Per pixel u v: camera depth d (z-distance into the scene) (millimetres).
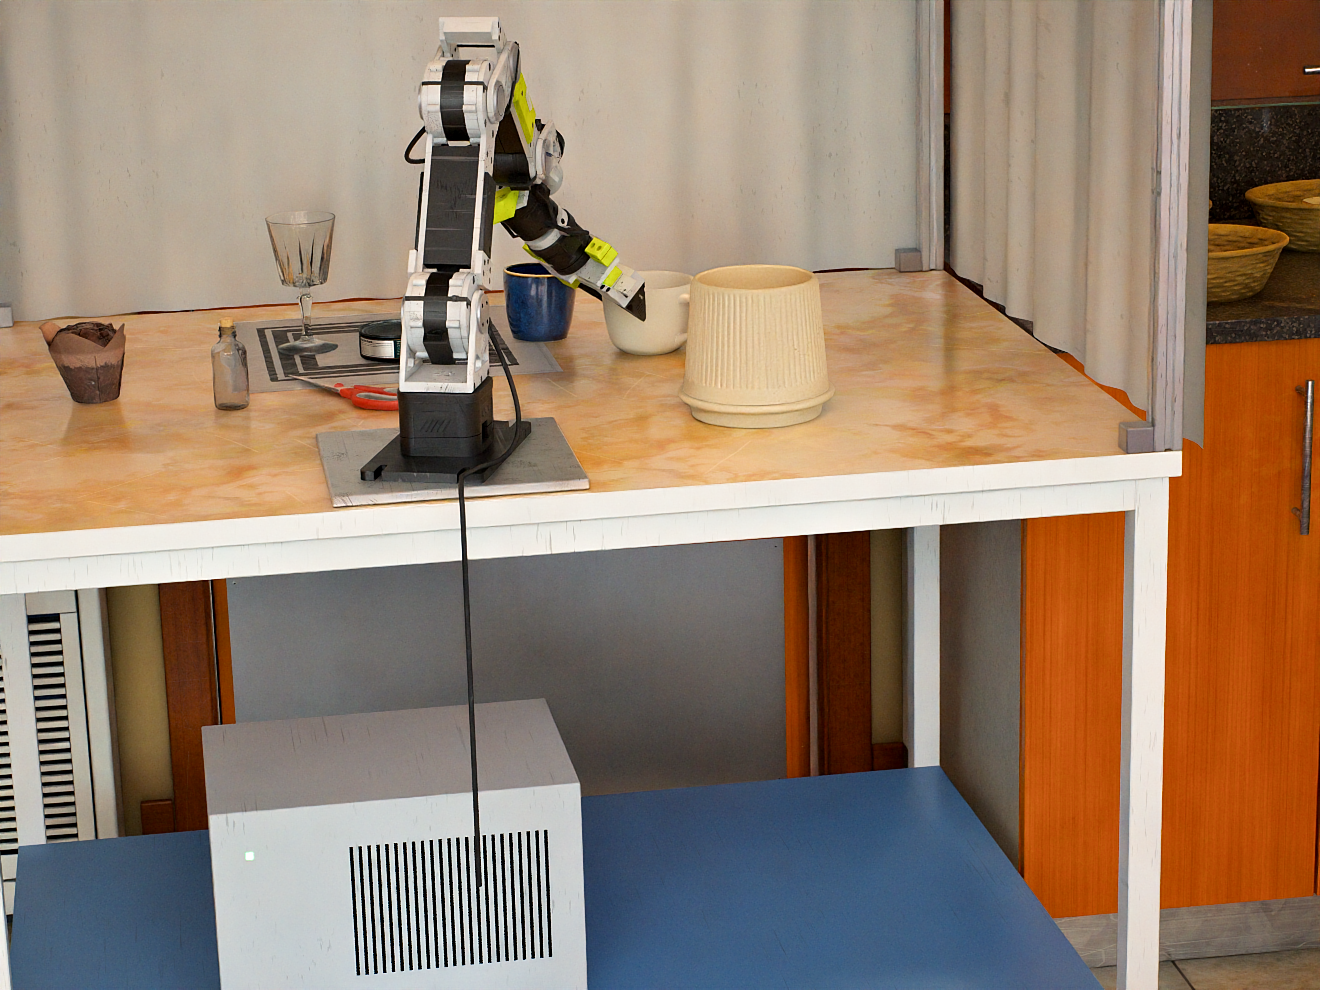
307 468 3126
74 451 3216
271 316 3829
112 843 3972
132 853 3937
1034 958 3558
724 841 3925
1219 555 3866
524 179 3343
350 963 3433
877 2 3927
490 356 3584
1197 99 3046
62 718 4251
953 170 3962
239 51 3808
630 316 3540
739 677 4615
